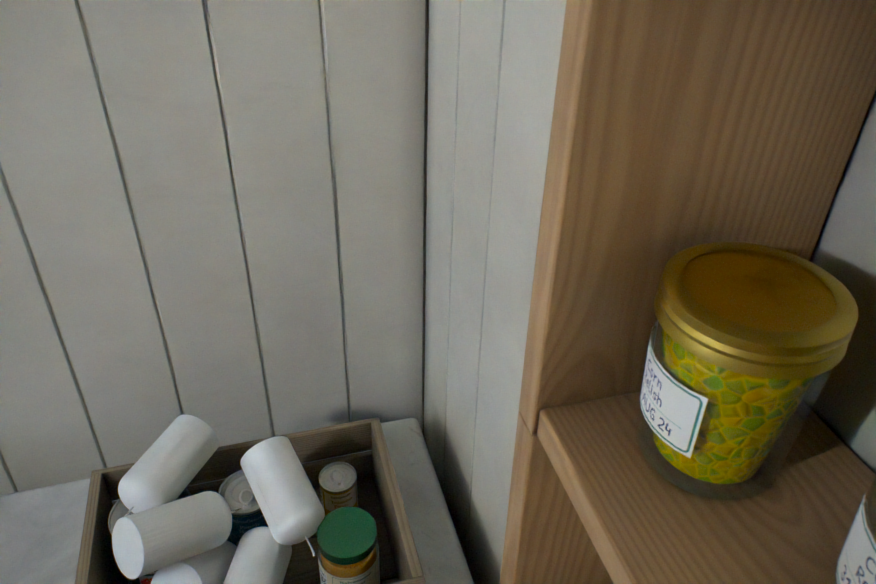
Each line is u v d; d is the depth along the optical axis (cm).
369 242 116.4
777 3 28.0
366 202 112.2
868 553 24.8
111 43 91.1
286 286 117.1
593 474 34.1
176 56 93.8
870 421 34.6
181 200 104.6
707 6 27.3
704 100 29.6
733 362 28.1
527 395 38.2
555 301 33.7
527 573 45.7
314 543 107.7
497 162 79.7
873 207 32.7
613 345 36.3
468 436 109.2
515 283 79.4
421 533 110.2
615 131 29.3
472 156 88.1
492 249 85.5
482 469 104.0
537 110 67.2
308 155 105.6
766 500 33.0
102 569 96.7
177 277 111.3
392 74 102.0
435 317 119.5
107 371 117.6
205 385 124.1
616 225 32.0
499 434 93.4
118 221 104.1
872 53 30.4
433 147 105.5
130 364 118.0
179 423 100.7
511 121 73.9
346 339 126.3
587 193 30.7
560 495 42.1
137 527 85.6
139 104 95.9
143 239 106.5
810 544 31.3
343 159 107.2
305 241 113.3
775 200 33.6
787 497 33.2
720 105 29.9
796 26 28.8
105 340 114.4
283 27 95.0
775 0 27.9
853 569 25.9
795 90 30.4
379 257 118.4
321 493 106.3
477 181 87.5
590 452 35.1
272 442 98.6
